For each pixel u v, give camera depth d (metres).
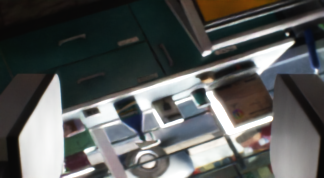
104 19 3.049
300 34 3.737
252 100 3.446
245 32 1.742
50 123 0.113
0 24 2.980
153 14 3.086
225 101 3.426
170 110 3.361
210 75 3.094
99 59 2.988
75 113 2.951
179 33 3.073
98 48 3.003
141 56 3.016
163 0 3.113
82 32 3.017
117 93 2.938
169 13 3.097
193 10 1.713
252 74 3.358
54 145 0.117
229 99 3.432
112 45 3.016
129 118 3.002
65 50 2.982
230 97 3.436
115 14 3.063
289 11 3.629
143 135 2.998
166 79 2.985
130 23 3.058
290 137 0.108
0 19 2.919
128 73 2.985
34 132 0.099
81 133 3.280
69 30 3.013
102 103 2.945
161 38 3.054
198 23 1.714
